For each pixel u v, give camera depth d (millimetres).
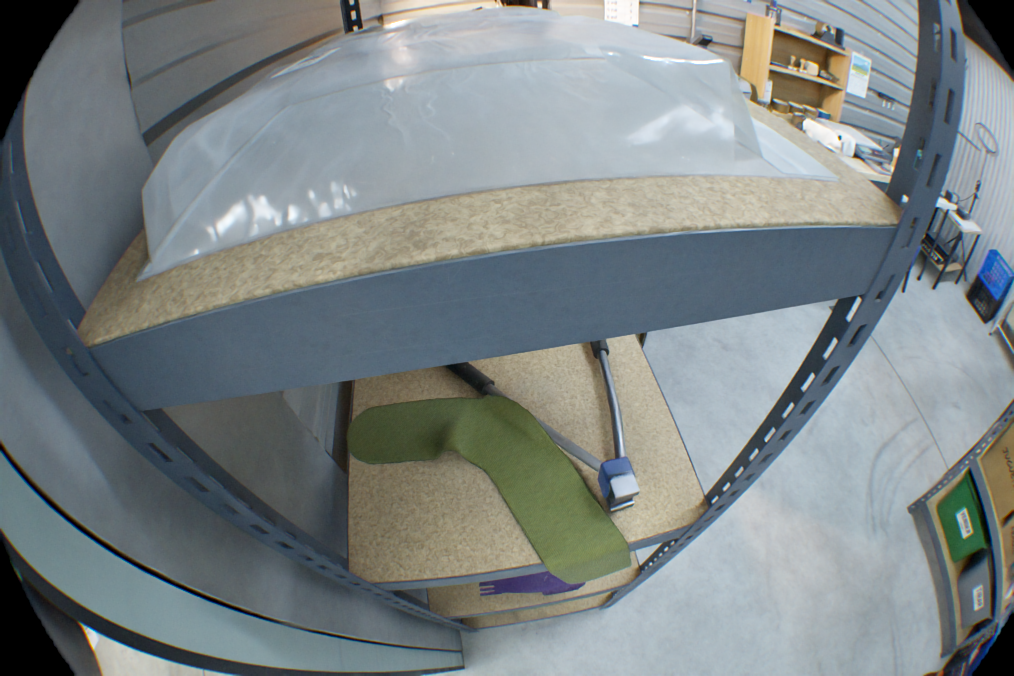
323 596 374
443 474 494
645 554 1206
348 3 620
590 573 469
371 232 130
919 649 633
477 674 963
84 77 86
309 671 281
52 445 93
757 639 942
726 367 1701
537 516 450
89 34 64
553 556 416
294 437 419
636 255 128
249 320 117
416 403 562
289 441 404
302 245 129
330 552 381
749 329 1845
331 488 490
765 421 327
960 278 2156
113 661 587
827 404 1521
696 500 452
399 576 406
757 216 131
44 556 55
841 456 1344
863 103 1654
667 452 499
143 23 127
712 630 997
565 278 130
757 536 1193
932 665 511
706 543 1206
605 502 461
